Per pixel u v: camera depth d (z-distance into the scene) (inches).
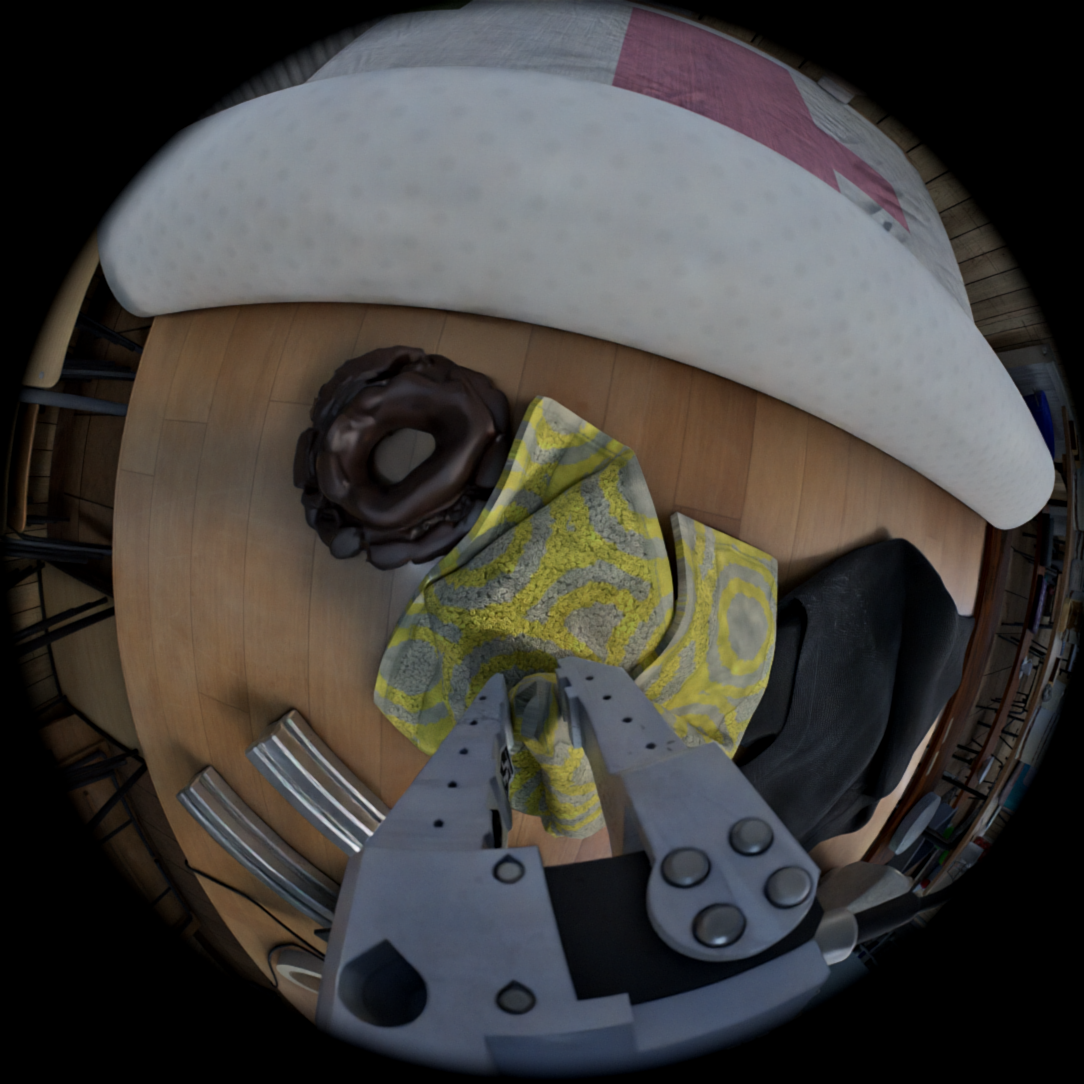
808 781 7.83
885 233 3.41
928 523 8.61
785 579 7.85
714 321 4.93
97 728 23.96
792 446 7.62
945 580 9.03
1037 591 30.23
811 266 3.76
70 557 19.01
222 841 5.48
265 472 6.31
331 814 5.80
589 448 6.73
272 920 6.99
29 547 13.16
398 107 2.53
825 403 5.98
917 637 7.11
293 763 5.63
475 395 5.77
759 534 7.66
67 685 22.93
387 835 2.03
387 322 6.39
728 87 6.52
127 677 5.97
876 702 7.69
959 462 5.95
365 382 5.85
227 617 6.39
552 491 6.73
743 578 6.71
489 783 2.58
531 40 5.57
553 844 7.74
